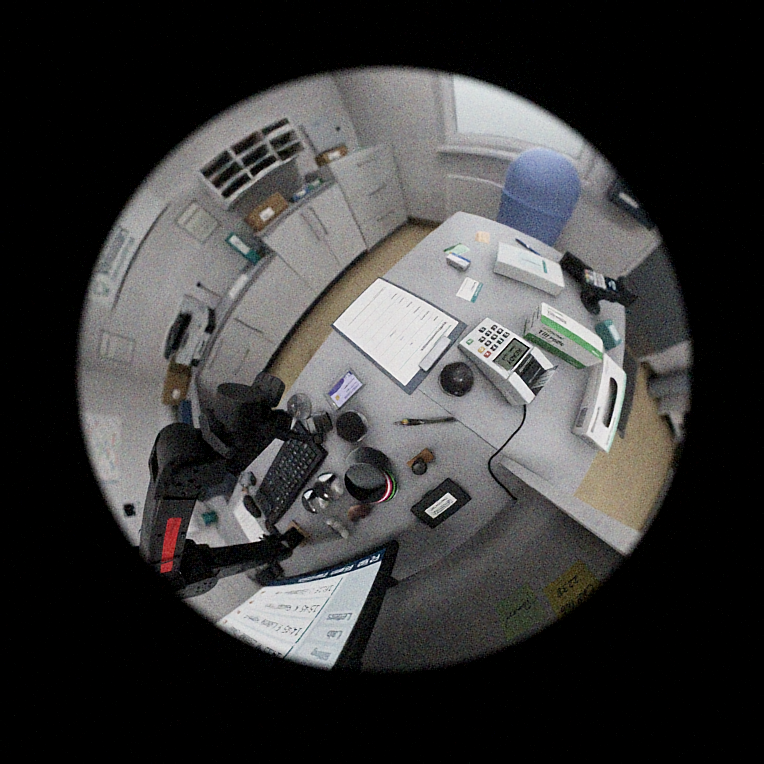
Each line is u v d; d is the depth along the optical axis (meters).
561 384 0.258
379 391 0.376
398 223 1.486
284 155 0.480
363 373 0.398
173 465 0.058
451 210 1.048
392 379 0.372
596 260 0.462
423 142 0.532
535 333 0.271
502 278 0.359
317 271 1.253
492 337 0.293
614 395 0.172
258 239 0.791
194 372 0.828
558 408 0.249
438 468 0.299
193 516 0.361
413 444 0.327
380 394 0.374
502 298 0.348
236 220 0.665
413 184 1.020
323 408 0.404
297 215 0.771
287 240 0.863
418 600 0.149
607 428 0.153
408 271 0.444
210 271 0.763
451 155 0.560
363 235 1.321
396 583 0.215
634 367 0.481
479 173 0.599
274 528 0.339
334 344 0.444
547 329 0.237
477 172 0.600
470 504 0.257
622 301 0.139
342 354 0.428
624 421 0.462
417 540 0.258
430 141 0.502
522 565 0.097
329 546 0.296
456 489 0.264
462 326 0.358
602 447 0.148
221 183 0.356
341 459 0.358
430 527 0.262
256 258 0.844
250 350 1.183
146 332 0.476
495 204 0.737
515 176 0.317
